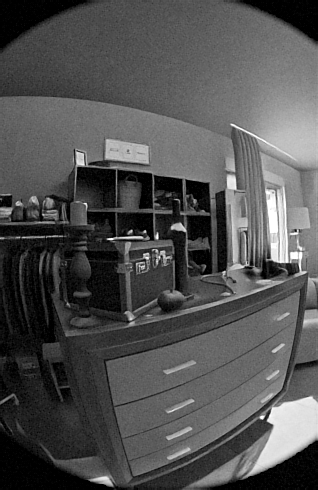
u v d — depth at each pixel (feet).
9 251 4.818
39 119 5.804
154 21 3.232
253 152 9.334
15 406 3.251
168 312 1.928
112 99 6.856
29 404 3.514
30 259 4.833
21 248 5.243
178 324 1.836
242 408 2.526
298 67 4.186
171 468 1.819
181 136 8.845
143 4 2.614
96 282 1.799
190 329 1.913
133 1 2.487
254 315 2.469
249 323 2.422
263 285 2.699
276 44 3.495
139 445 1.636
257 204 9.275
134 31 3.560
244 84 5.800
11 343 5.330
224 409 2.296
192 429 1.924
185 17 3.078
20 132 5.498
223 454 2.444
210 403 2.144
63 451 2.331
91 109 6.768
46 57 3.860
